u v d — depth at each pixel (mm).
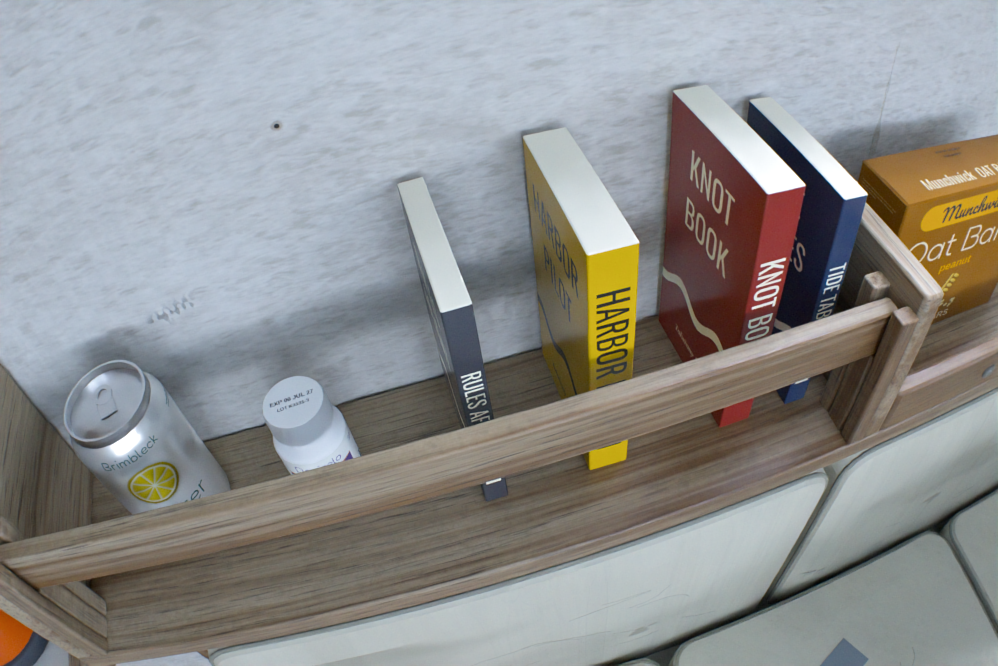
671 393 338
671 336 487
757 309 364
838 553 815
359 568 403
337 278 409
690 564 650
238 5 278
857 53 385
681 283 442
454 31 320
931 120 443
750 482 415
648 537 593
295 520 329
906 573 831
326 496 321
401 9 304
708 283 400
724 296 384
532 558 399
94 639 358
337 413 408
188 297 386
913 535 922
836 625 803
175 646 375
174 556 326
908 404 410
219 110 312
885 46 385
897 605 803
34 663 406
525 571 407
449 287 311
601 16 333
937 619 777
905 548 858
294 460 390
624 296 327
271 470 453
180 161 324
